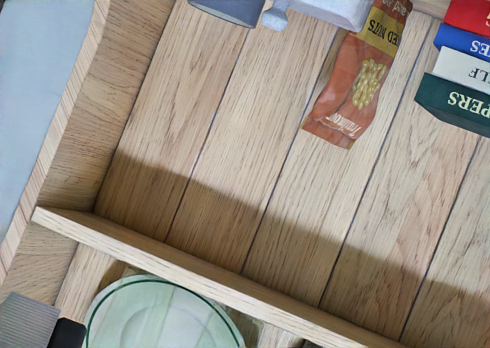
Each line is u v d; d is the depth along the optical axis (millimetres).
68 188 1519
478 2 1313
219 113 1593
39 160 1444
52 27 1678
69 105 1442
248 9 1465
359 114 1473
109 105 1545
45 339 81
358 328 1493
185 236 1588
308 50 1576
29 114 1673
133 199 1607
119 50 1508
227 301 1386
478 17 1311
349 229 1551
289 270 1555
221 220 1580
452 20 1317
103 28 1440
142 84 1619
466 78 1313
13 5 1692
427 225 1524
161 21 1606
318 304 1545
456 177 1522
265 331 1555
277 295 1504
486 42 1316
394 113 1547
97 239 1424
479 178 1516
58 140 1441
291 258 1556
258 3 1474
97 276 1608
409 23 1552
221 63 1599
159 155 1605
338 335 1356
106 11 1432
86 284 1610
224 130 1590
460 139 1525
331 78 1421
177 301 1507
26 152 1669
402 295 1523
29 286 1519
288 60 1580
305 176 1562
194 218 1587
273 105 1579
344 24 1303
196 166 1593
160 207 1598
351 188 1548
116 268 1603
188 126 1600
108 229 1493
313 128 1445
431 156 1531
